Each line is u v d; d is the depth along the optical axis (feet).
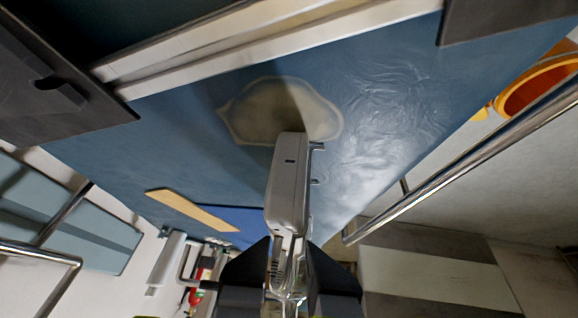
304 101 0.572
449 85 0.488
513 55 0.421
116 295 2.392
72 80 0.457
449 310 5.876
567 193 4.931
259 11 0.324
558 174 4.413
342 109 0.582
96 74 0.460
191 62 0.419
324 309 0.324
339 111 0.589
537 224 6.430
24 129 0.642
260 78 0.531
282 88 0.546
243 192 1.112
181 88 0.587
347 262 14.584
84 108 0.529
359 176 0.853
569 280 7.191
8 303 1.374
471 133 3.771
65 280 1.403
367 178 0.858
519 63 0.434
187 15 0.429
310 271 0.432
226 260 5.890
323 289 0.349
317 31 0.337
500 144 0.644
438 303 5.953
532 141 3.760
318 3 0.306
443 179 0.838
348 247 11.250
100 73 0.457
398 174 0.814
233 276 0.346
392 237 7.066
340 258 13.772
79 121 0.576
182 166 0.956
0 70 0.421
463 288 6.314
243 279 0.343
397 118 0.585
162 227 1.950
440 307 5.894
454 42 0.311
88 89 0.474
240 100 0.598
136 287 2.748
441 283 6.321
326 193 1.011
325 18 0.325
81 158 1.006
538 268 7.321
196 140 0.779
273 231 0.531
